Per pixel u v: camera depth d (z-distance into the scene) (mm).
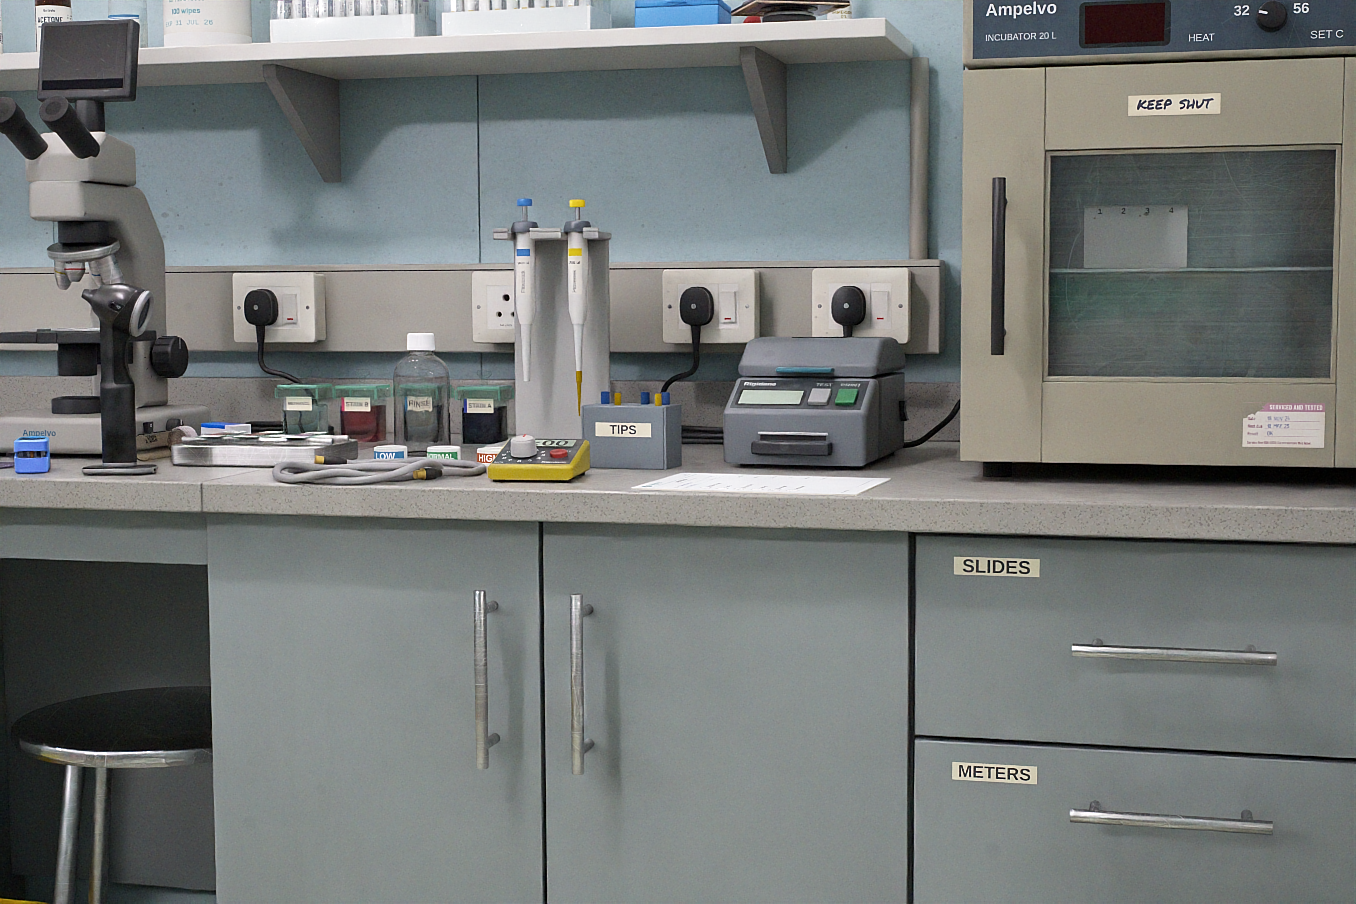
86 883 2655
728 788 1788
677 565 1782
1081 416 1776
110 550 1954
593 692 1814
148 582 2542
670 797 1804
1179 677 1676
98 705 2257
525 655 1828
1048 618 1700
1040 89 1760
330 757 1889
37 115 2572
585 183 2388
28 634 2594
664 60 2268
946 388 2279
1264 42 1707
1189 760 1680
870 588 1738
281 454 1991
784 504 1711
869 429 1934
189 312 2484
